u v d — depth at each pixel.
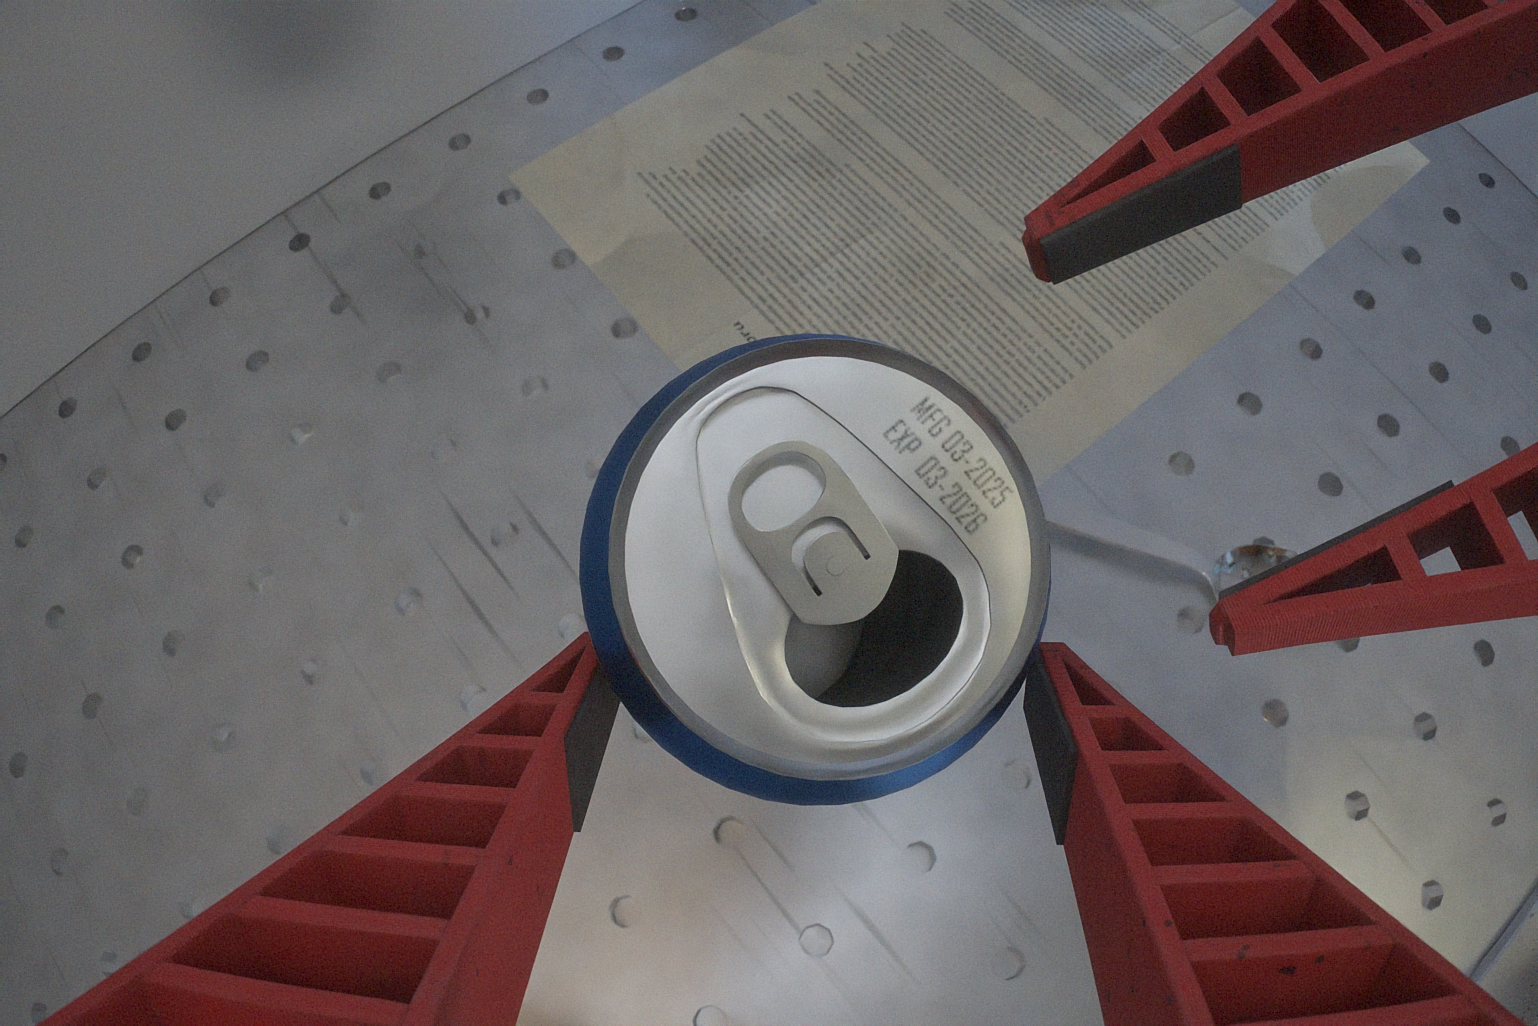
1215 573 0.440
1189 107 0.141
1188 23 0.581
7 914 0.399
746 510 0.136
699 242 0.523
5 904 0.401
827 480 0.135
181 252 0.517
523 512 0.469
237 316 0.519
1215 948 0.090
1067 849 0.128
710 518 0.136
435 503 0.472
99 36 0.394
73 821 0.417
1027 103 0.555
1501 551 0.104
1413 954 0.085
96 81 0.410
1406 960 0.086
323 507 0.473
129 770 0.426
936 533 0.138
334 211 0.543
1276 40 0.136
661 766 0.423
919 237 0.520
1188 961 0.088
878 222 0.524
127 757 0.429
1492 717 0.413
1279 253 0.512
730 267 0.516
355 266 0.527
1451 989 0.080
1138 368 0.487
